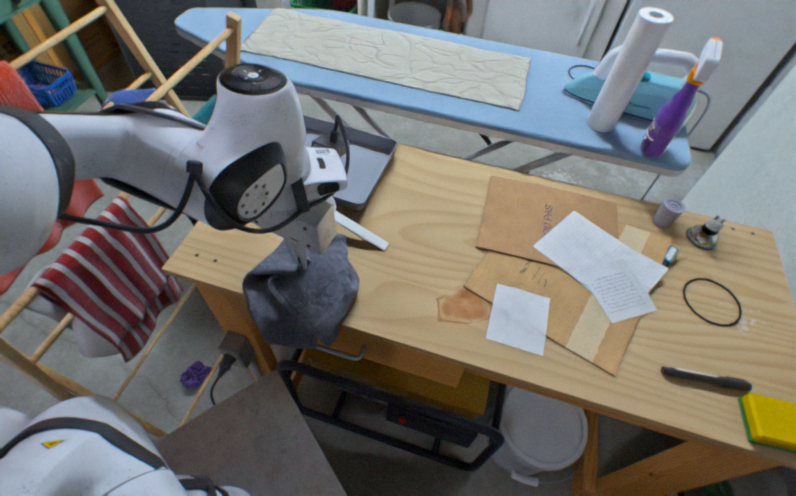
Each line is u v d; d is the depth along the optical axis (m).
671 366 0.738
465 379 1.110
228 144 0.429
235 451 0.743
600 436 1.431
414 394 1.094
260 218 0.650
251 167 0.438
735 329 0.786
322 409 1.447
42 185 0.267
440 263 0.848
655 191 2.137
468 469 1.317
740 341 0.772
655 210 0.957
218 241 0.859
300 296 0.764
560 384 0.712
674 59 0.935
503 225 0.904
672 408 0.695
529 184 0.982
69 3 2.313
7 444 0.379
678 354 0.752
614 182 2.164
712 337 0.775
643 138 0.948
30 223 0.260
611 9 1.970
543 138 0.978
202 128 0.450
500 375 0.725
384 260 0.847
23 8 1.729
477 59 1.144
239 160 0.431
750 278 0.856
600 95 0.948
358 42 1.175
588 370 0.728
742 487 1.356
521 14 2.062
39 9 2.178
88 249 0.773
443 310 0.785
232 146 0.430
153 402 1.439
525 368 0.726
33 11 2.155
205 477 0.546
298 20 1.230
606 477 1.141
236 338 1.046
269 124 0.451
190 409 1.282
